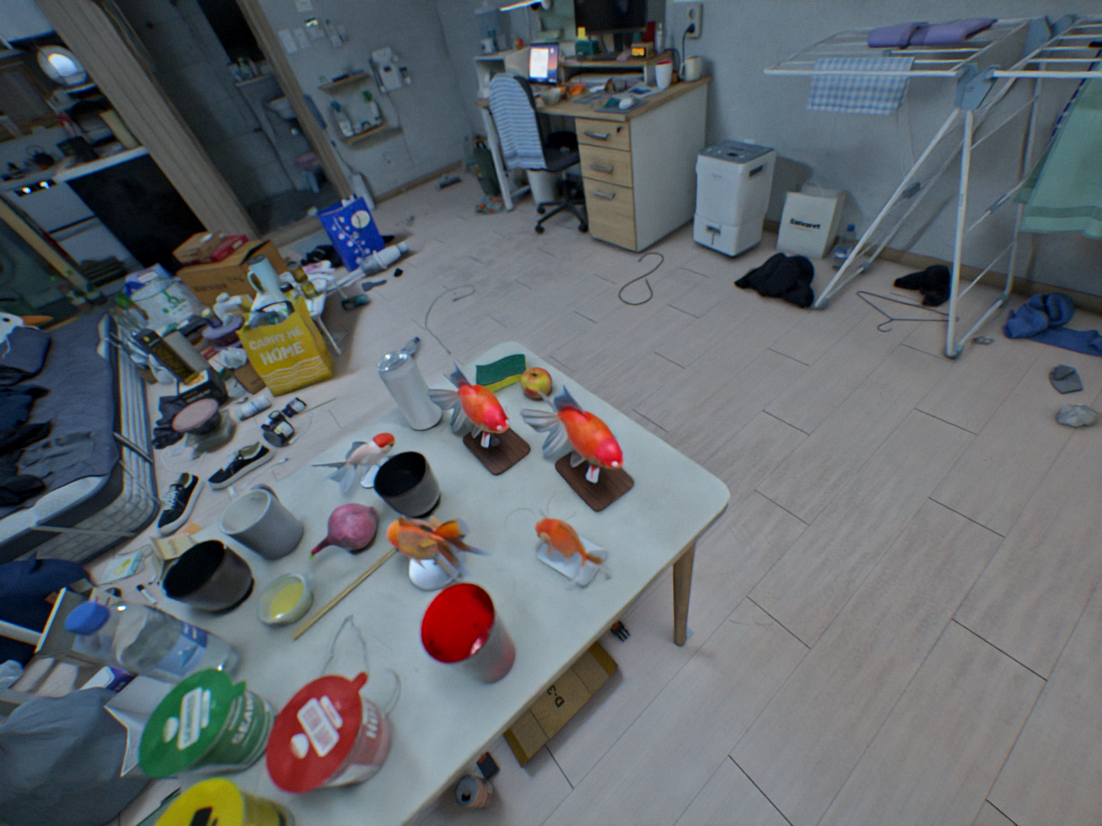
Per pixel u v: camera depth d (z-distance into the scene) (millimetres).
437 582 646
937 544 1242
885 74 1318
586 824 980
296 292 2357
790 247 2348
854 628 1141
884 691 1044
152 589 1624
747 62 2153
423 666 578
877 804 921
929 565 1209
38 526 1603
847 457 1477
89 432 1880
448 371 2195
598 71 2840
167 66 4032
